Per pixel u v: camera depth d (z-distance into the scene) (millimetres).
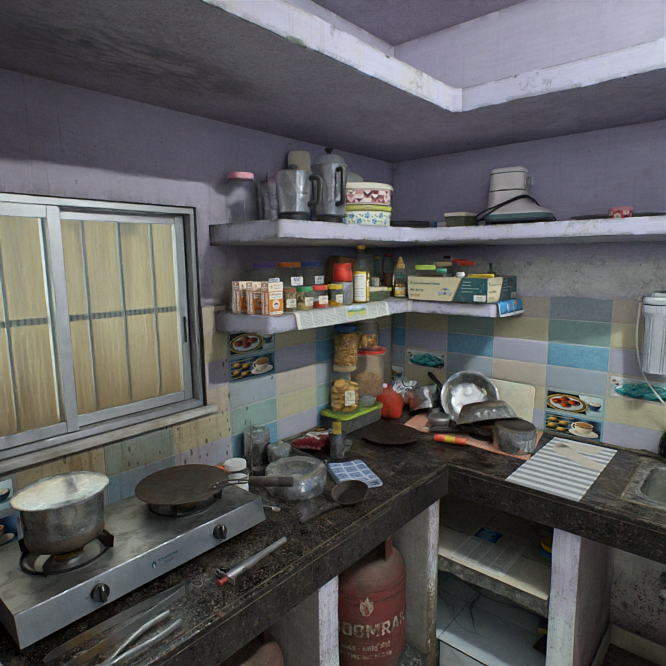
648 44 1304
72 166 1385
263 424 2007
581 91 1460
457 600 2197
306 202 1645
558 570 1648
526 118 1740
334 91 1434
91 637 1020
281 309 1656
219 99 1496
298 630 1446
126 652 962
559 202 2035
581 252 2004
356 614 1678
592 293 1987
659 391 1876
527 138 2035
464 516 2210
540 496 1639
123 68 1251
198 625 1055
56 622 1002
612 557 2034
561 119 1757
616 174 1892
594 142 1927
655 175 1811
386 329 2604
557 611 1665
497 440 1954
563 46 1957
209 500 1429
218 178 1749
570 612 1637
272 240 1616
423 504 1730
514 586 1740
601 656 1980
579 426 2079
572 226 1719
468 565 1860
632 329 1909
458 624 2054
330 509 1493
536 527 2047
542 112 1671
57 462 1418
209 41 1097
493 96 1583
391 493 1625
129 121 1494
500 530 2095
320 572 1330
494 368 2294
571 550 1611
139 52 1153
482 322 2305
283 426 2092
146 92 1429
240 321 1686
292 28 1097
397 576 1723
